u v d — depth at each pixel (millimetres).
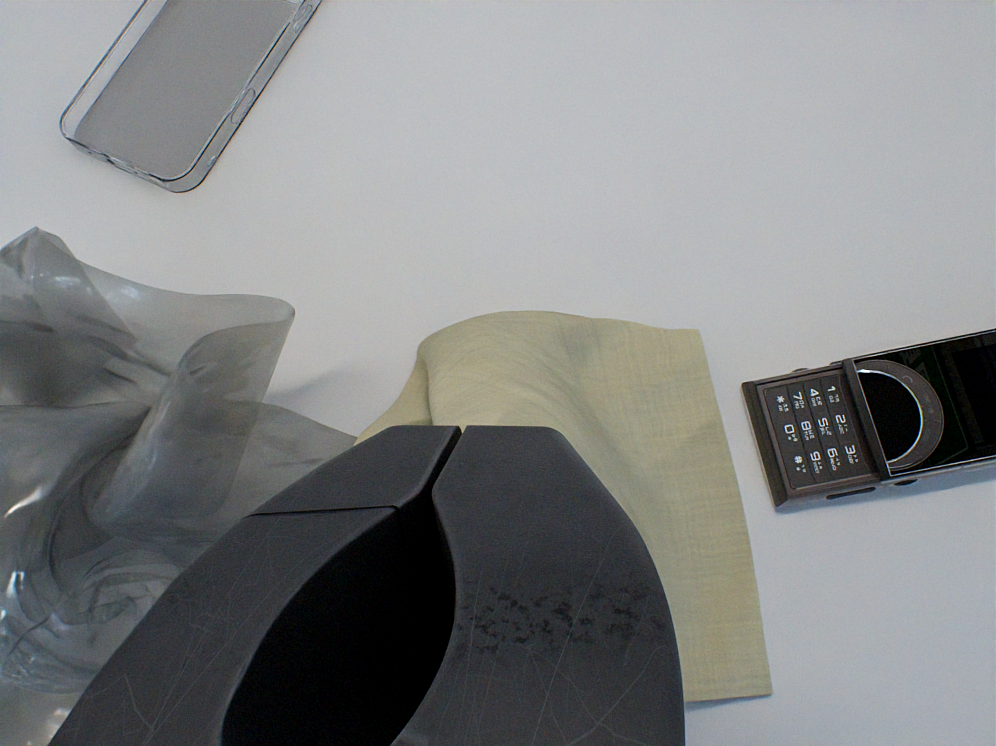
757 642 288
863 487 293
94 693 88
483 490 119
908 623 286
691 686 278
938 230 330
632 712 80
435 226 355
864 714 279
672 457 312
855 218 335
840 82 356
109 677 90
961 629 284
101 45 407
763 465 303
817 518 300
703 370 319
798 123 352
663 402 318
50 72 406
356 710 117
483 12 388
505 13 387
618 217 347
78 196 381
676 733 79
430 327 341
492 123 368
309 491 122
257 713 92
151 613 98
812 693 283
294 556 106
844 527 298
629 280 338
